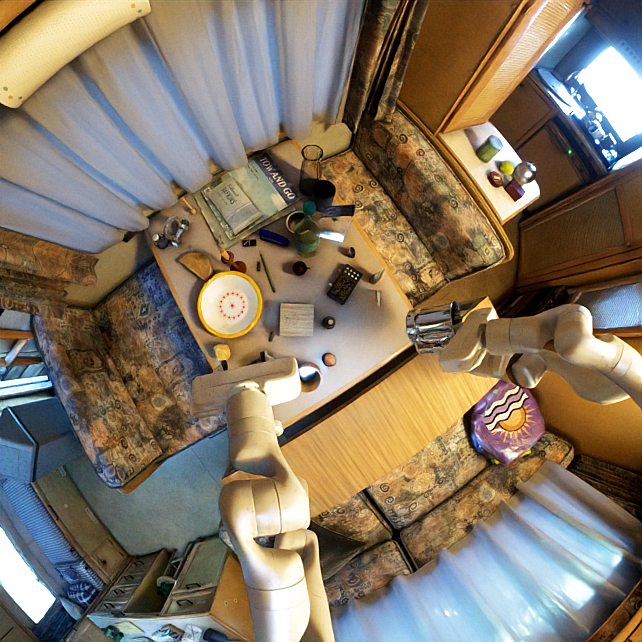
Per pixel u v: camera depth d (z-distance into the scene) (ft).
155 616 2.000
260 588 0.556
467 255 2.956
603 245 2.752
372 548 3.216
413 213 3.489
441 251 3.441
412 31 1.395
